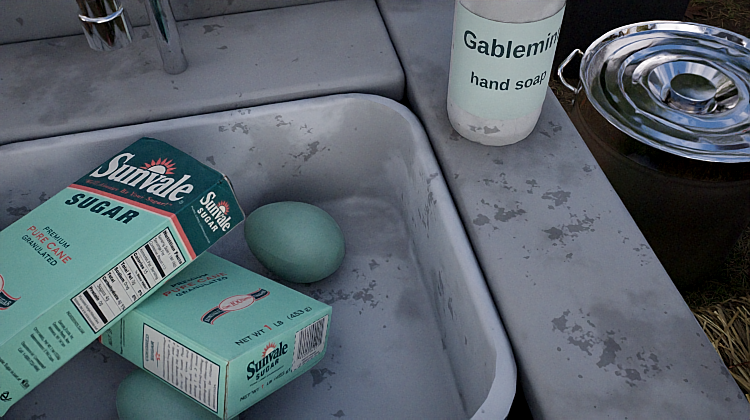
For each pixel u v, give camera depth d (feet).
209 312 1.259
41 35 1.757
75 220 1.264
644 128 3.785
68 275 1.158
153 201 1.277
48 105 1.561
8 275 1.176
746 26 6.644
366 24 1.759
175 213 1.242
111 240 1.209
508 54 1.248
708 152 3.654
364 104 1.584
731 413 1.025
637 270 1.208
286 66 1.643
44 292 1.137
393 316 1.586
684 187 3.767
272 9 1.821
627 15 5.538
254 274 1.459
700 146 3.676
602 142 3.949
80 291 1.144
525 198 1.332
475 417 1.046
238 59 1.667
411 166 1.545
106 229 1.232
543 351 1.103
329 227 1.561
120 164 1.391
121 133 1.520
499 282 1.202
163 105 1.554
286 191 1.762
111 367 1.512
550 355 1.098
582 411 1.032
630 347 1.104
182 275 1.394
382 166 1.721
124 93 1.585
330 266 1.563
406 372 1.488
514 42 1.228
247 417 1.425
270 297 1.347
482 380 1.225
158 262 1.249
